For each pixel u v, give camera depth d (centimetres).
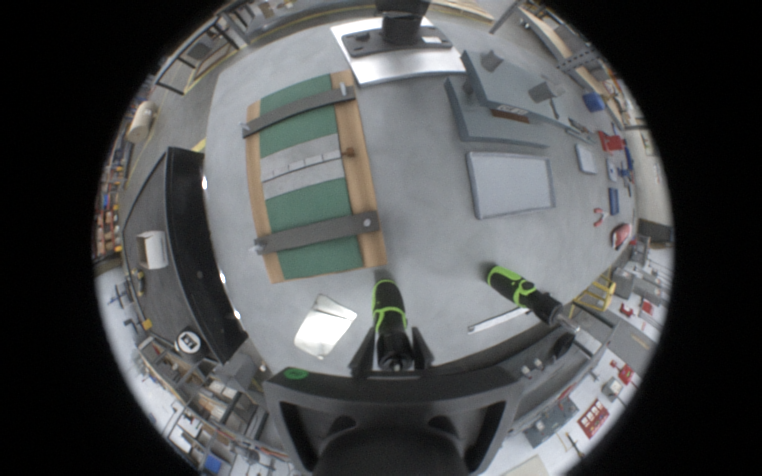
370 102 20.4
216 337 22.5
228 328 26.9
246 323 26.5
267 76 17.4
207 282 24.4
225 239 23.1
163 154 11.9
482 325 28.1
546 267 27.3
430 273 25.9
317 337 27.0
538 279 27.6
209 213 22.0
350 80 18.0
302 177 20.2
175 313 19.4
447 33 16.3
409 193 23.4
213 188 21.1
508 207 24.1
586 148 20.6
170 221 15.8
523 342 147.3
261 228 21.7
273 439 95.0
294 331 27.0
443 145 22.2
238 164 20.8
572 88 16.9
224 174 20.9
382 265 25.2
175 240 17.0
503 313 28.5
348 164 20.8
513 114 18.5
